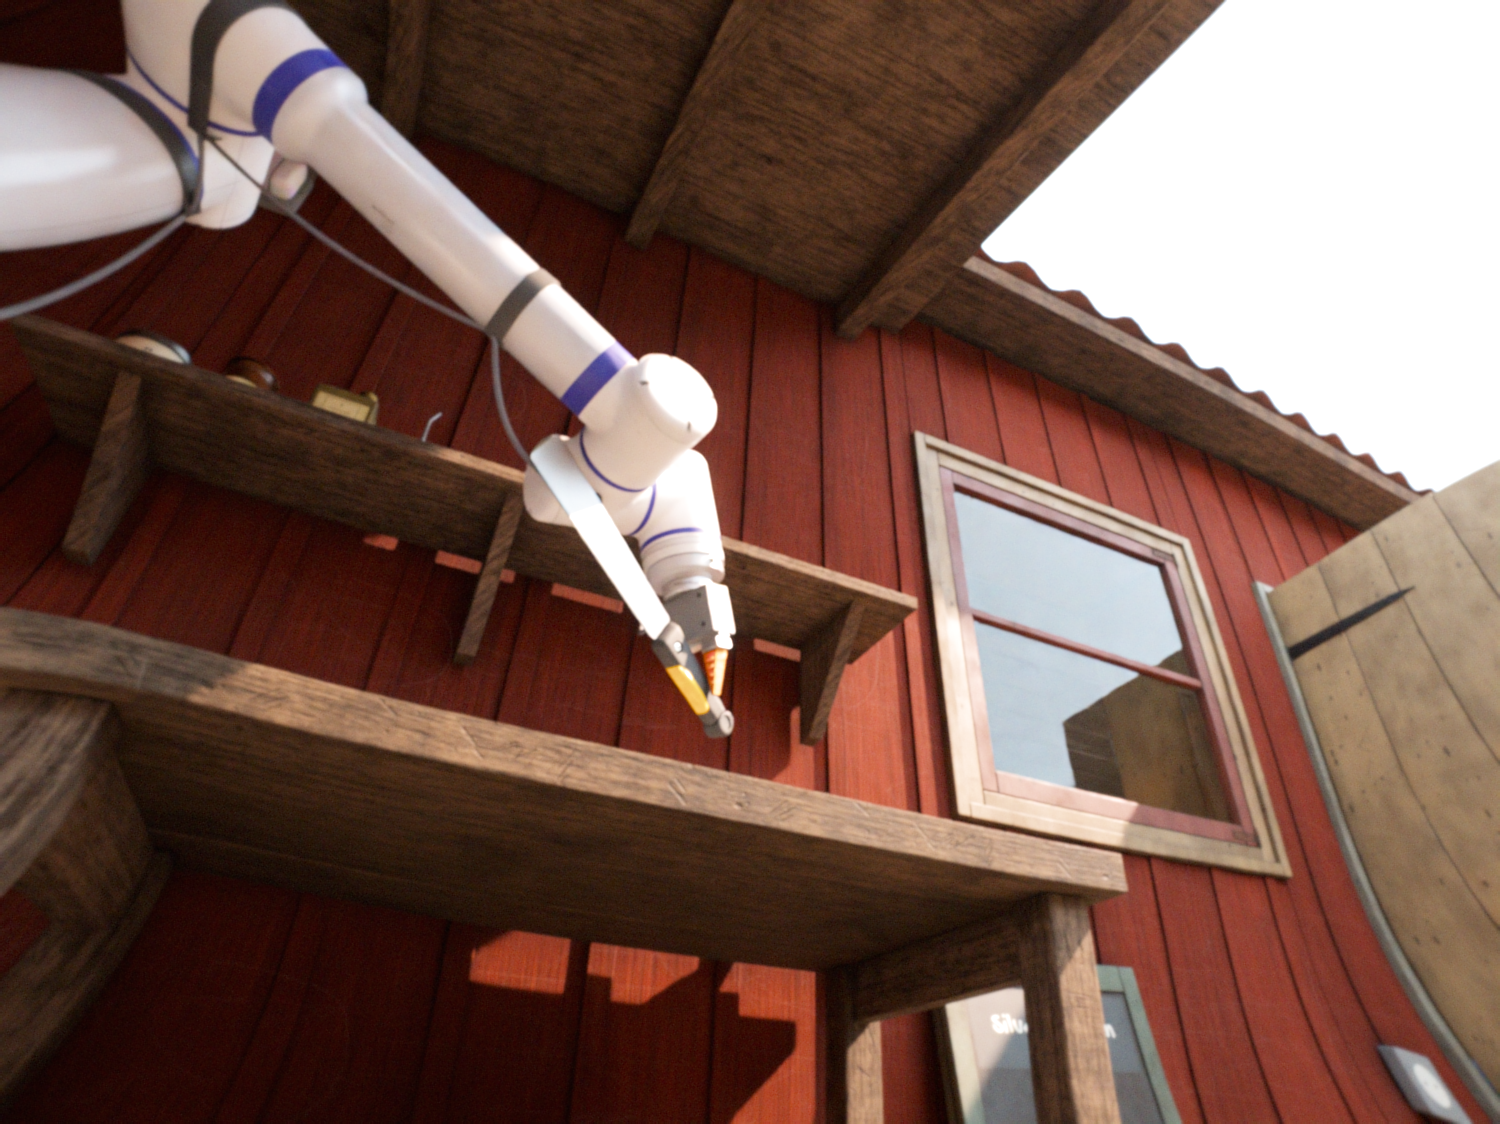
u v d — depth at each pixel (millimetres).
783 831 781
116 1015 929
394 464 1251
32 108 732
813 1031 1267
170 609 1174
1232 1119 1513
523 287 839
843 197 2070
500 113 1958
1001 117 1814
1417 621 2167
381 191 807
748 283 2297
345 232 1733
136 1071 915
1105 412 2837
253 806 787
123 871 833
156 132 792
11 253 1372
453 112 1966
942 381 2459
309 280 1610
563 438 952
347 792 738
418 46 1712
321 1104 952
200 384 1126
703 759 1441
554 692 1386
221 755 687
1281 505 3102
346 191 818
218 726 640
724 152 1993
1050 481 2439
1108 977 1504
